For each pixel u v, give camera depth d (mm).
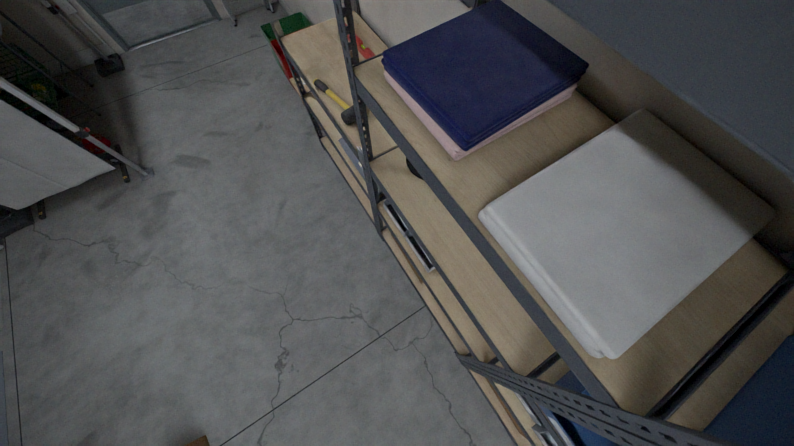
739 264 505
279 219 1964
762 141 153
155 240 1892
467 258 933
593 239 457
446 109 527
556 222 468
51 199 2007
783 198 479
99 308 1713
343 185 2080
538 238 457
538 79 562
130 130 2263
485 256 552
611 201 485
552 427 746
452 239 959
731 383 429
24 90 2142
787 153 147
